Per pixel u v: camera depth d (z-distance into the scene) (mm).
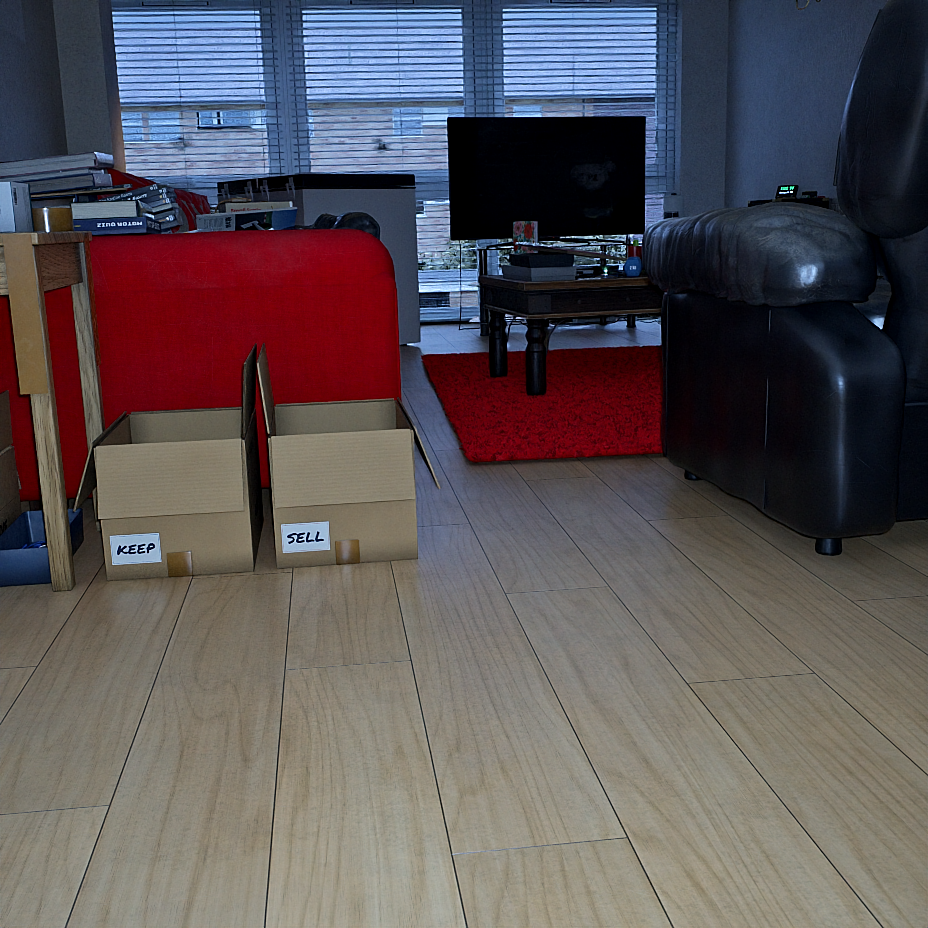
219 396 2518
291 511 2127
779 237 2050
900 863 1121
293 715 1502
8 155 3577
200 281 2457
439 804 1261
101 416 2402
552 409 3676
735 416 2326
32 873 1149
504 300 4259
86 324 2354
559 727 1443
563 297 3992
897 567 2046
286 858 1162
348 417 2483
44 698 1581
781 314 2108
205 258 2459
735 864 1128
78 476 2517
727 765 1331
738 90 6907
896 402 1949
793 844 1160
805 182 6030
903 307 1997
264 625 1845
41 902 1099
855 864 1122
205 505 2049
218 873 1139
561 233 6536
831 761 1333
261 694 1573
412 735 1433
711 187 7221
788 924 1030
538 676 1606
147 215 2616
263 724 1478
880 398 1946
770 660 1639
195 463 2057
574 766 1339
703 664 1631
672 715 1468
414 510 2161
